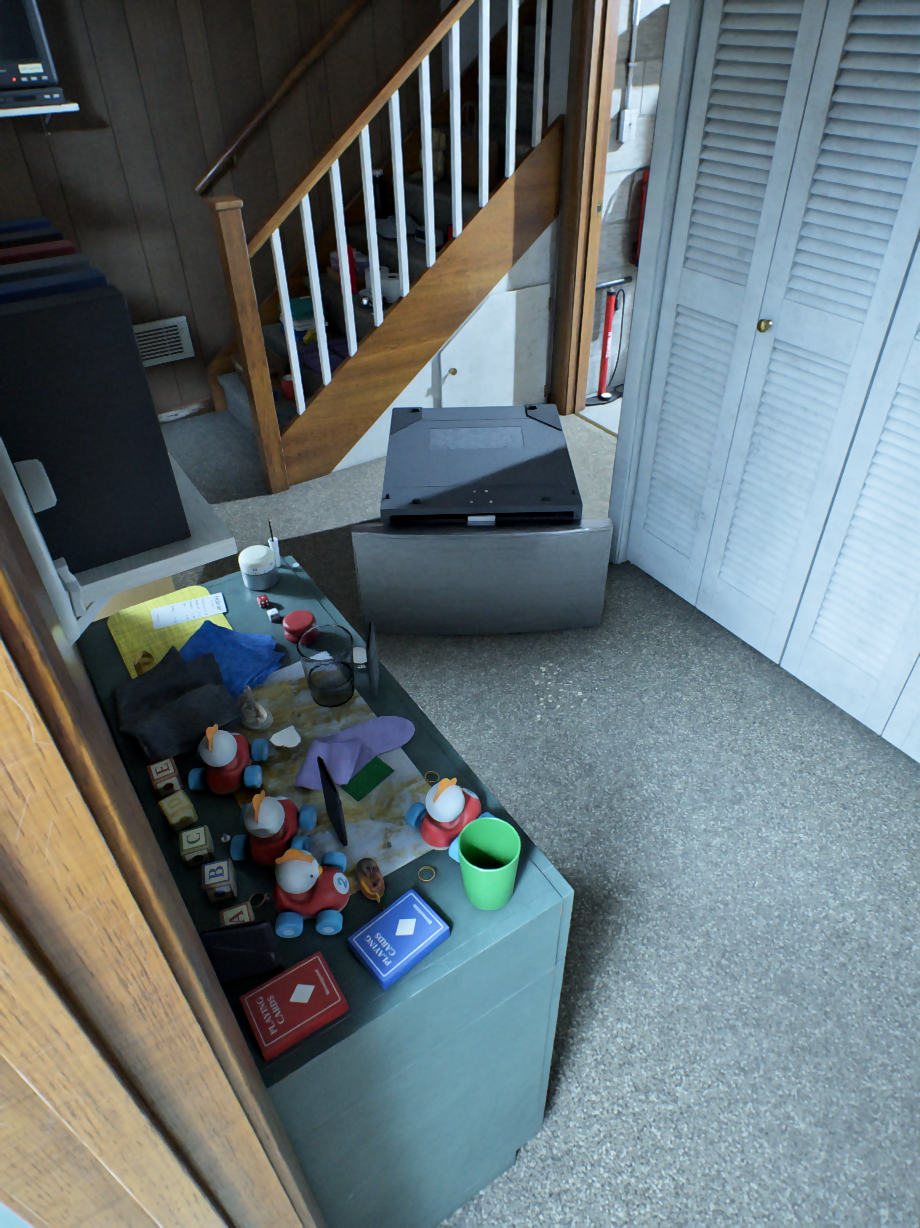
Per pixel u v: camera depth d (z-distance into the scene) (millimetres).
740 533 2357
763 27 1759
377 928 859
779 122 1807
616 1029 1598
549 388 3892
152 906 373
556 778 2105
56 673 284
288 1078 766
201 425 3851
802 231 1853
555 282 3573
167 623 1306
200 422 3877
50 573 400
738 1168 1407
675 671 2421
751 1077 1523
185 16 3077
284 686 1183
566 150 3220
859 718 2217
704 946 1732
